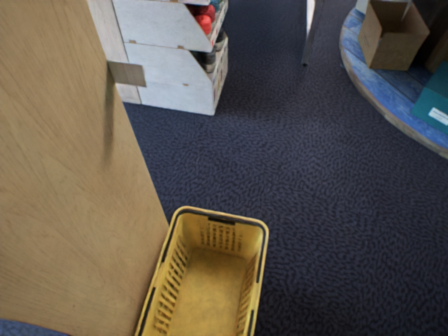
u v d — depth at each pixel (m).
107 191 0.606
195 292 1.091
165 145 1.721
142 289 0.918
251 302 0.871
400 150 1.690
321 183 1.582
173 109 1.867
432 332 1.200
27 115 0.367
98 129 0.536
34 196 0.403
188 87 1.697
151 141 1.737
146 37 1.489
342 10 2.448
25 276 0.405
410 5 2.011
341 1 2.525
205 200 1.534
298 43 2.203
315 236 1.430
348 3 2.510
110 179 0.610
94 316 0.630
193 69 1.589
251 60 2.105
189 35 1.432
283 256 1.381
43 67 0.378
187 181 1.594
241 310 1.008
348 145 1.711
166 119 1.824
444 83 1.618
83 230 0.542
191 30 1.409
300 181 1.589
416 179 1.589
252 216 1.486
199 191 1.562
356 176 1.603
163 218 1.008
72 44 0.425
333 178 1.597
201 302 1.073
